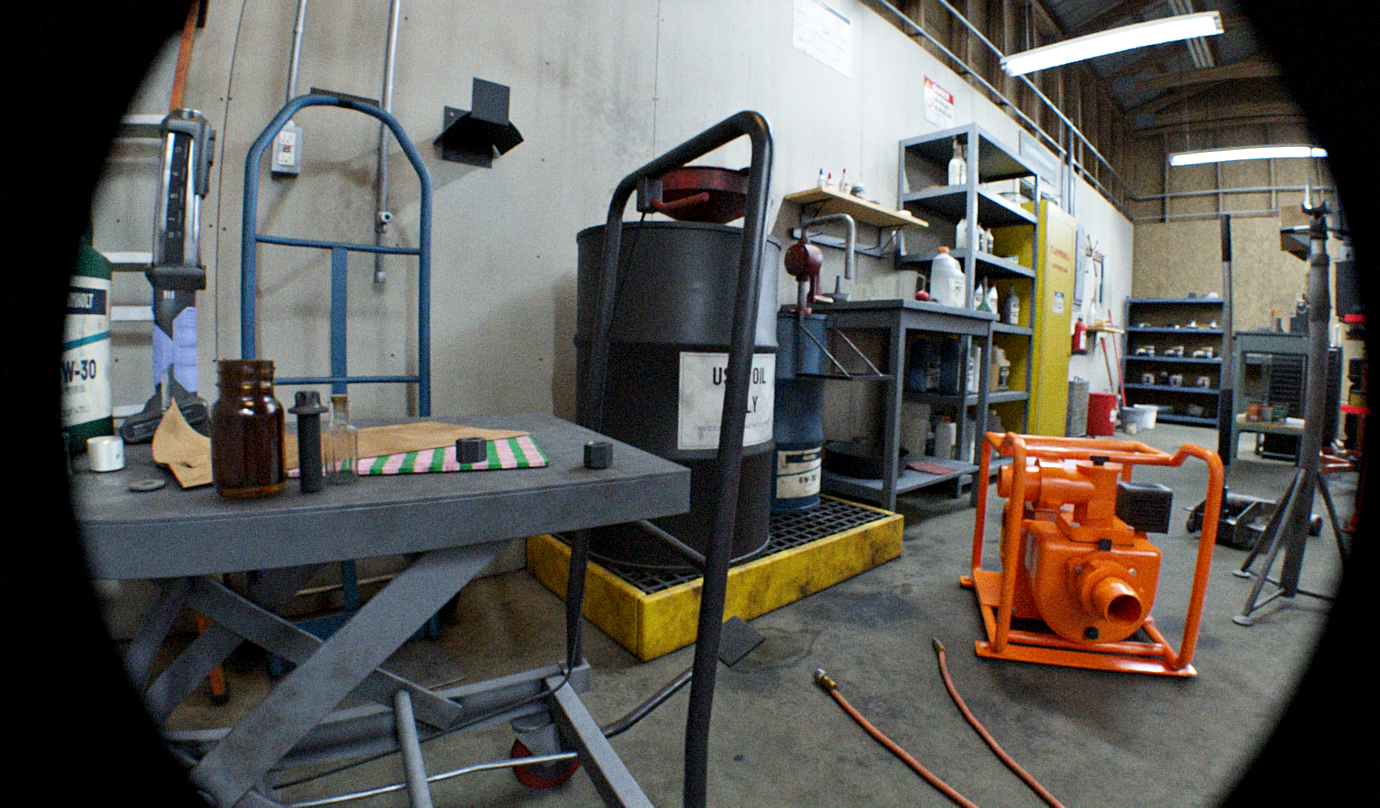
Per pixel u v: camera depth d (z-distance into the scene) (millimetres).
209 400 1173
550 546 1576
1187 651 1089
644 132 1893
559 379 1764
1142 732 962
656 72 1904
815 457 1970
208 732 618
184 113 492
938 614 1509
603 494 458
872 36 2709
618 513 467
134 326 1055
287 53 1199
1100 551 1172
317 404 376
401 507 377
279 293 1255
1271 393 3909
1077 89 4972
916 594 1639
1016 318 3244
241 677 1037
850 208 2483
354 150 1332
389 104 1324
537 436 652
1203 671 1147
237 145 1158
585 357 1456
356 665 398
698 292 1338
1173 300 5996
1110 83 5682
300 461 373
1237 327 5861
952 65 3495
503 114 1409
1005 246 3411
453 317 1538
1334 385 3543
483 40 1511
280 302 1258
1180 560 1866
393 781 825
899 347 2013
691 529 1385
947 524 2328
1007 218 3284
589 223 1788
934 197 2934
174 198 501
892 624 1452
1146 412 5623
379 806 768
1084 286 5290
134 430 486
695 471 1374
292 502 351
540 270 1694
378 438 563
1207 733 923
